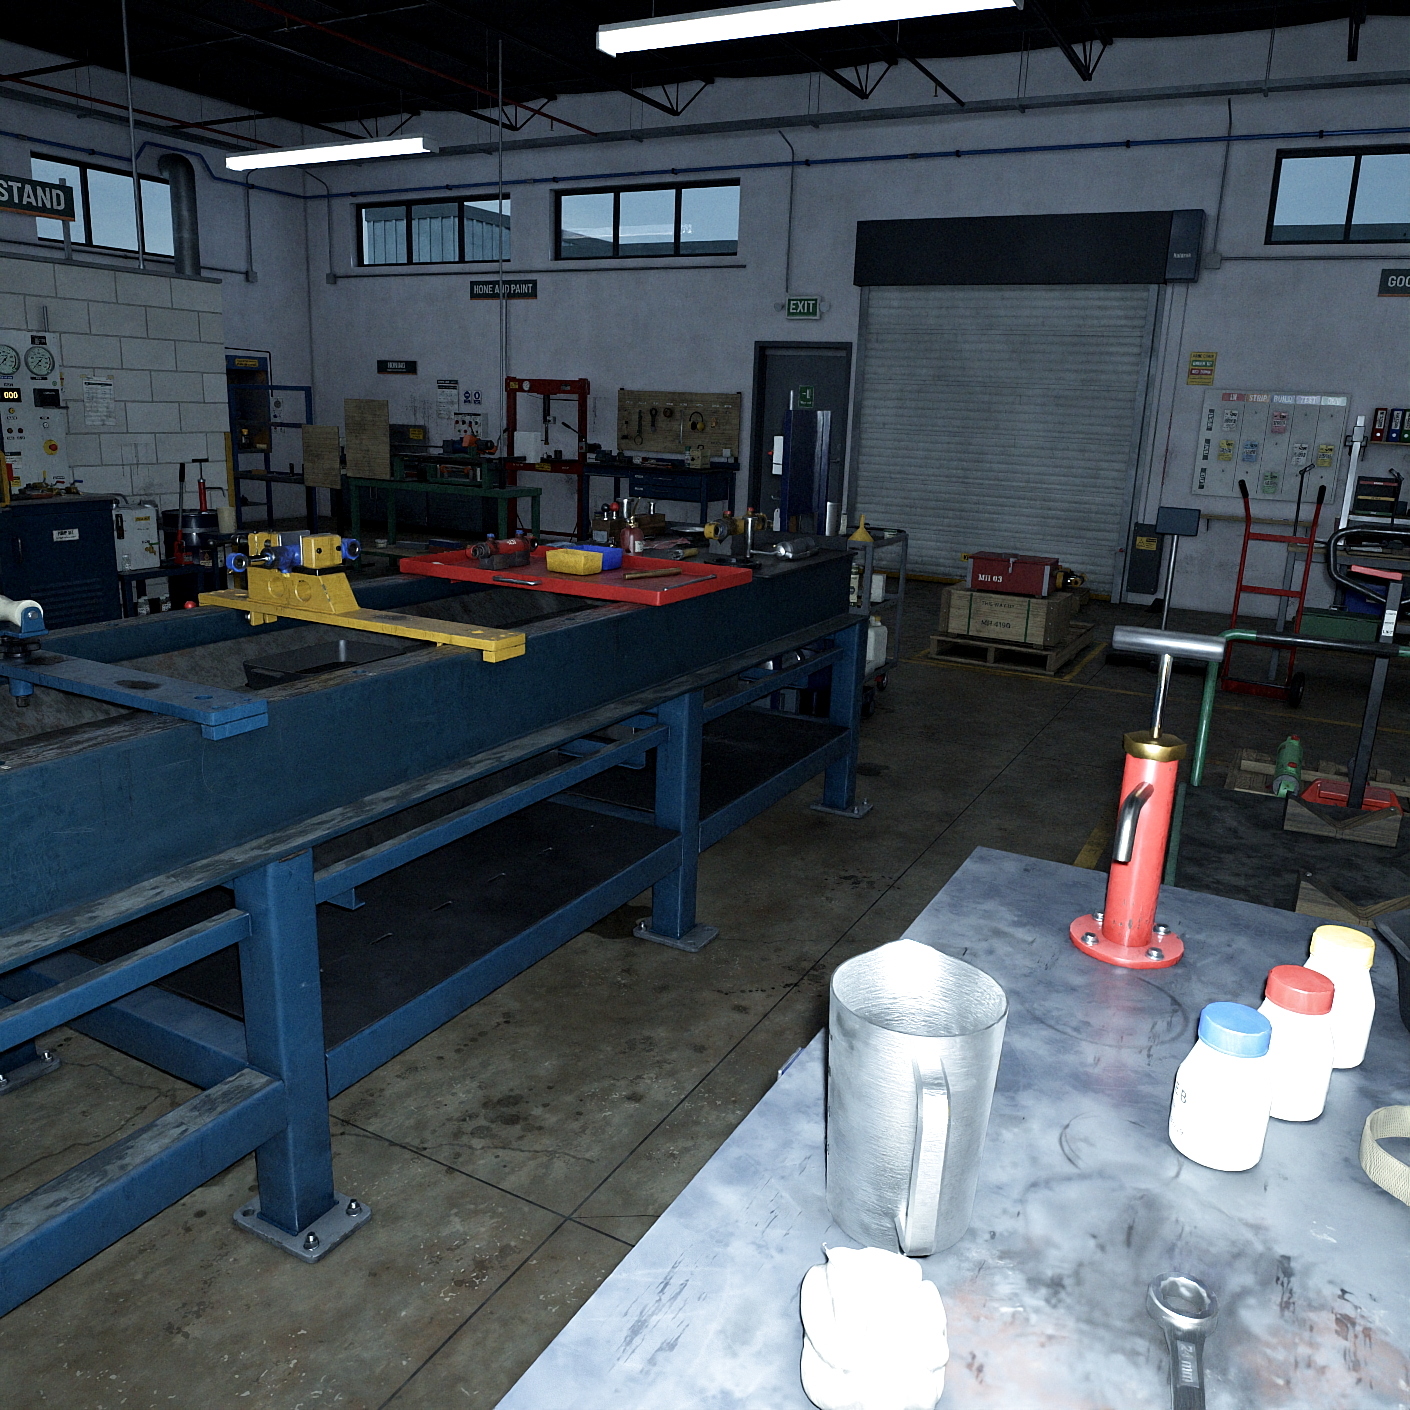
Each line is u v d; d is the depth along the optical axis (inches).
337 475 376.83
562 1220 84.10
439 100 389.62
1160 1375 24.20
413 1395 68.53
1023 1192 29.93
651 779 141.80
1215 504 364.19
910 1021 30.01
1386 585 345.09
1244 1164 30.89
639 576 134.65
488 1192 86.75
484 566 137.57
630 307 448.45
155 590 299.46
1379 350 334.13
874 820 169.57
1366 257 329.86
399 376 510.33
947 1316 25.66
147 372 287.57
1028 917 46.56
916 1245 25.13
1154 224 348.44
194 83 436.87
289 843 75.32
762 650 140.98
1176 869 90.94
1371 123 323.12
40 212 259.26
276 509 528.45
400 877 110.11
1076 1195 29.87
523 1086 100.47
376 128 457.89
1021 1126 32.75
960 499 399.99
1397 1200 30.01
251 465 512.14
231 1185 86.14
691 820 126.13
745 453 438.32
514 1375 70.33
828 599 161.56
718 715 133.02
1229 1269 27.36
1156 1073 35.66
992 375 387.31
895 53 375.61
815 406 427.33
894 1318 23.22
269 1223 81.44
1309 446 347.46
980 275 376.04
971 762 199.75
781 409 433.99
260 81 432.08
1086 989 40.82
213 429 307.56
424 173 481.18
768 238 415.90
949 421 397.01
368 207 503.80
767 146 408.77
